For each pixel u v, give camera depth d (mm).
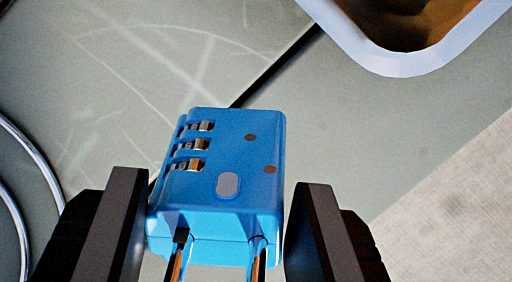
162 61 195
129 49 192
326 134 214
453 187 970
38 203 215
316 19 154
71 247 81
